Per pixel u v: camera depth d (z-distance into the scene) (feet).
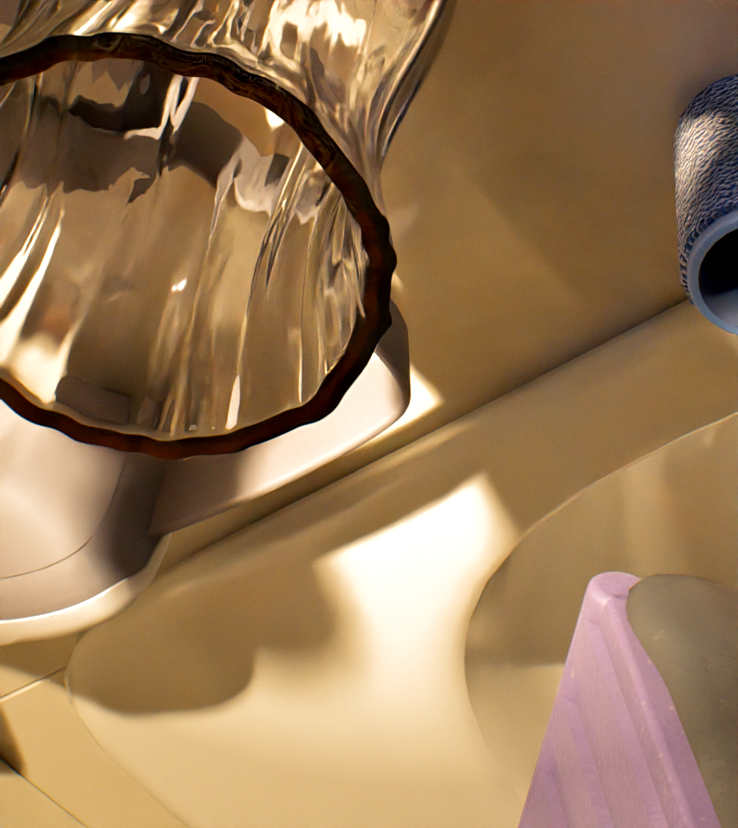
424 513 1.644
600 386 1.553
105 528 1.502
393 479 1.641
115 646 1.785
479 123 1.491
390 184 1.530
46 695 1.923
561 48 1.448
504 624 1.879
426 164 1.516
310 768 1.855
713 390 1.540
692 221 1.310
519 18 1.437
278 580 1.708
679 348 1.523
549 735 0.349
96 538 1.492
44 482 1.502
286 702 1.802
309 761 1.849
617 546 2.116
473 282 1.575
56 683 1.911
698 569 2.202
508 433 1.589
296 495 1.727
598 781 0.320
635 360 1.541
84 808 2.027
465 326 1.601
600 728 0.318
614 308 1.577
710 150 1.359
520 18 1.437
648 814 0.285
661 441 1.578
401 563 1.681
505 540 1.657
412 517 1.648
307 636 1.746
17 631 1.512
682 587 0.338
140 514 1.545
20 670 1.906
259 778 1.872
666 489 2.140
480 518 1.641
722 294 1.350
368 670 1.764
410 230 1.553
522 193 1.523
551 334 1.598
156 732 1.848
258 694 1.799
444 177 1.521
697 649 0.317
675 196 1.511
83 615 1.490
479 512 1.638
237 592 1.723
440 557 1.672
